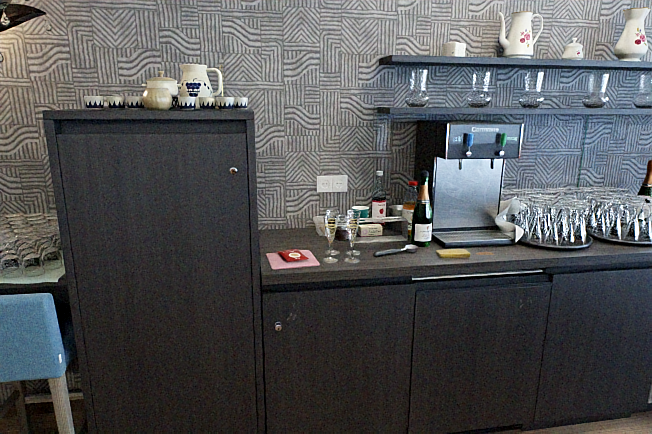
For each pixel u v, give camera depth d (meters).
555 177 2.462
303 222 2.272
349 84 2.147
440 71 2.209
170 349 1.677
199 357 1.705
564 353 2.006
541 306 1.922
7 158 1.966
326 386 1.831
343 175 2.245
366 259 1.827
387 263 1.783
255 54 2.042
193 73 1.743
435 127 1.995
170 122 1.532
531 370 1.995
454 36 2.180
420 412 1.944
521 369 1.984
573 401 2.083
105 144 1.468
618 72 2.378
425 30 2.149
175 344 1.676
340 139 2.203
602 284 1.952
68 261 1.535
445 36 2.173
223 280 1.649
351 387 1.853
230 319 1.691
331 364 1.811
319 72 2.110
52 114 1.418
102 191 1.501
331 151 2.210
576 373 2.046
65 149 1.451
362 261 1.804
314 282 1.764
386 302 1.787
